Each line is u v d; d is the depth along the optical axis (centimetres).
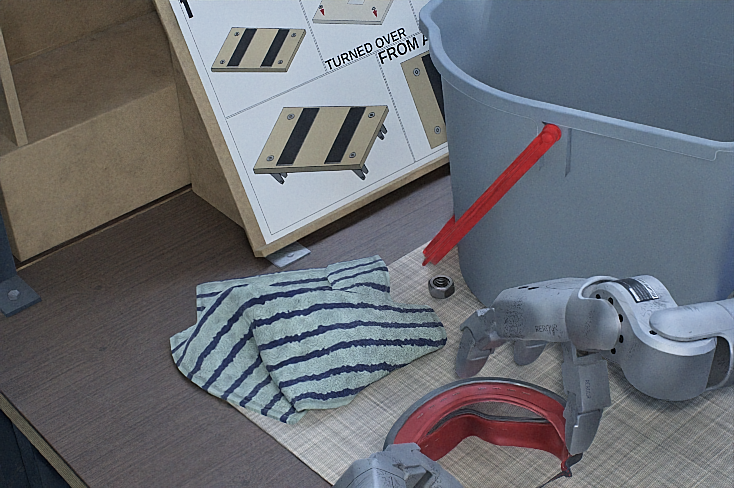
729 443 115.1
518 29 135.8
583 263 119.8
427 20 124.8
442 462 115.1
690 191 109.3
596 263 119.0
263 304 124.0
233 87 138.1
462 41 132.0
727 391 120.3
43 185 139.8
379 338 123.4
